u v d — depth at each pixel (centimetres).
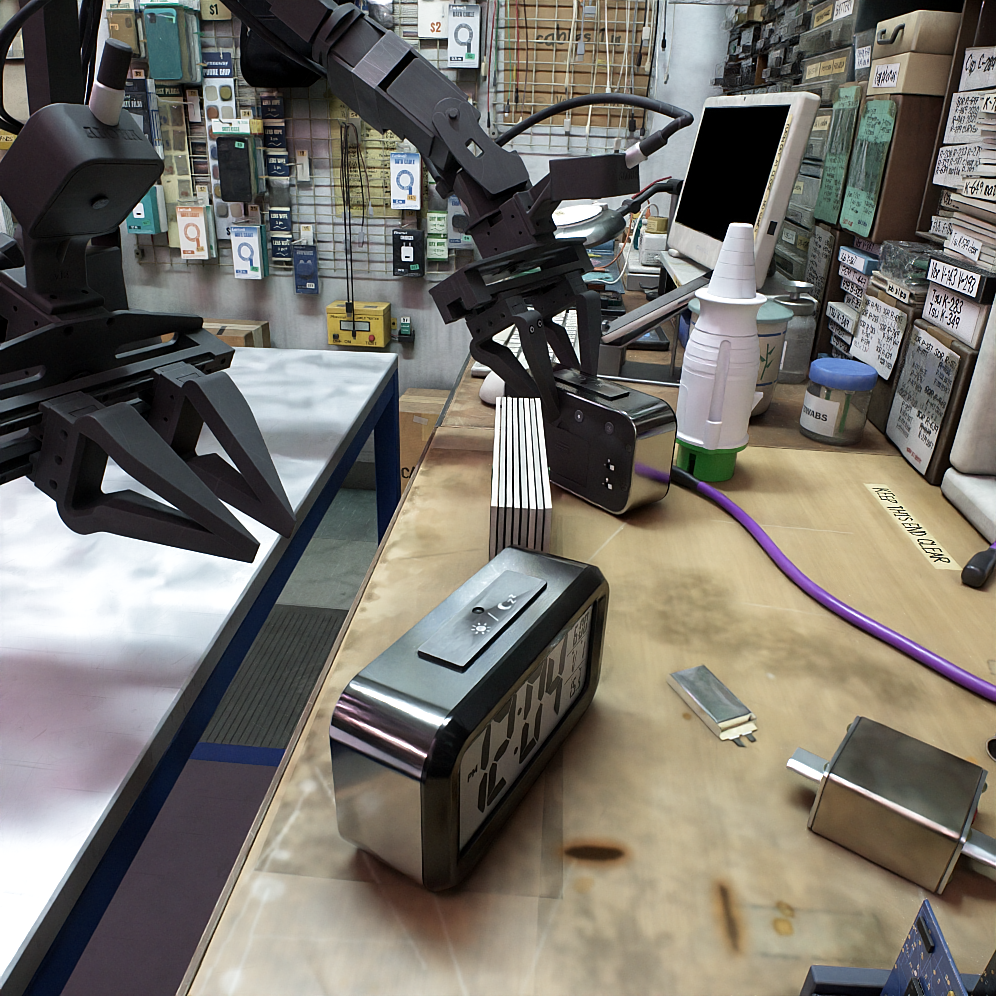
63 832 28.8
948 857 26.2
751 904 26.7
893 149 70.2
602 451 52.4
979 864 28.2
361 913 26.0
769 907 26.6
